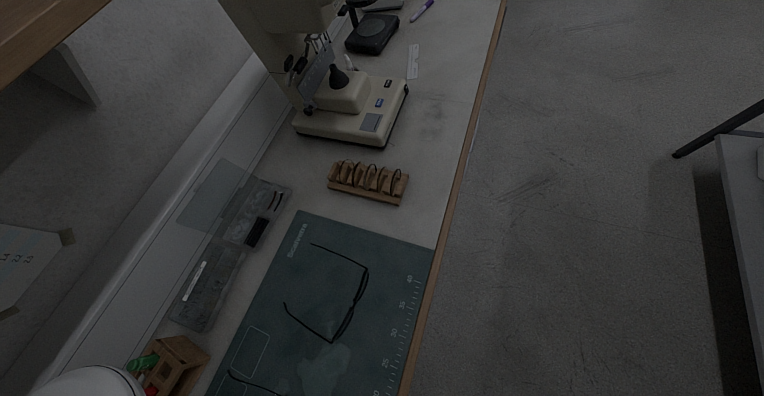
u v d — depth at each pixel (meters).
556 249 1.226
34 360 0.408
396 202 0.527
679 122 1.377
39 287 0.424
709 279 1.058
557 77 1.679
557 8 1.973
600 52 1.698
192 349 0.478
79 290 0.452
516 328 1.120
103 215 0.479
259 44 0.469
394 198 0.532
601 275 1.142
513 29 1.970
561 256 1.208
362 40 0.768
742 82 1.404
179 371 0.423
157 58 0.500
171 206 0.500
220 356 0.478
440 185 0.542
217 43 0.601
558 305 1.125
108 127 0.456
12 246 0.384
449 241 1.349
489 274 1.238
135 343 0.498
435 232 0.499
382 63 0.761
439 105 0.641
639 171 1.307
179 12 0.515
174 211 0.507
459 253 1.311
